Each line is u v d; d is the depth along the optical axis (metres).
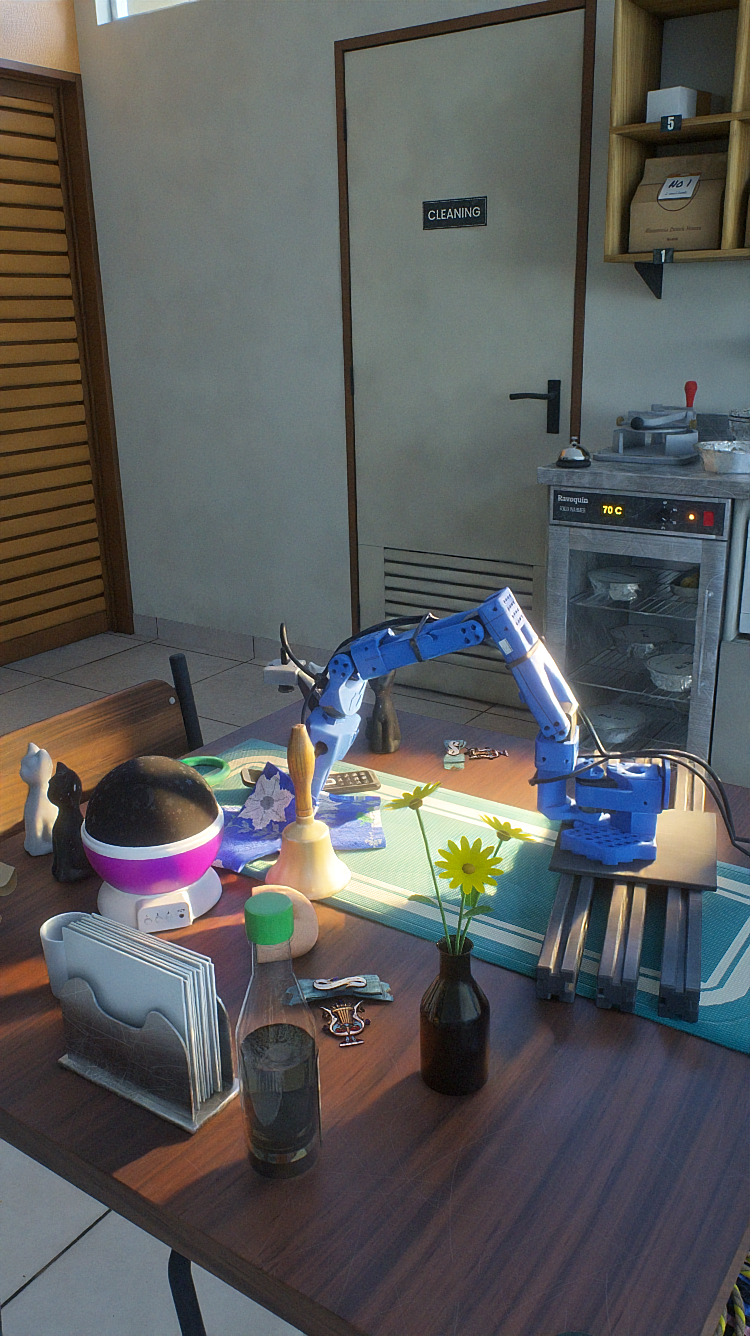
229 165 3.586
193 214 3.728
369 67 3.206
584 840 0.987
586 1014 0.832
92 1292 1.469
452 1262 0.618
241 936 0.946
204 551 4.147
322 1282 0.608
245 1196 0.668
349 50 3.234
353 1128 0.721
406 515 3.574
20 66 3.630
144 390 4.090
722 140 2.720
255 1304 1.446
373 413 3.536
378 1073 0.773
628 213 2.727
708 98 2.598
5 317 3.850
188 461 4.063
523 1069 0.773
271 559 3.964
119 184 3.878
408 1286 0.604
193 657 4.171
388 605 3.722
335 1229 0.643
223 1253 0.634
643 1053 0.787
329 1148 0.705
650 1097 0.743
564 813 1.018
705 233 2.574
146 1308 1.444
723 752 2.563
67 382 4.153
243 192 3.585
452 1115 0.731
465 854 0.677
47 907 1.000
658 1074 0.765
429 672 3.700
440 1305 0.592
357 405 3.563
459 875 0.666
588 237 2.978
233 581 4.104
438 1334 0.575
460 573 3.521
